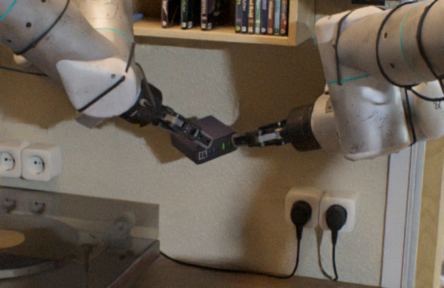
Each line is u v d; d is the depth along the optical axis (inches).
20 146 77.41
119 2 58.37
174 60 73.57
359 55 51.88
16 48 52.71
